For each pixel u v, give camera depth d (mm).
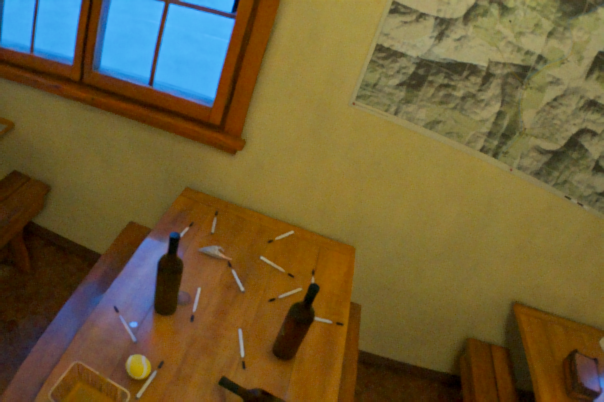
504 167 1535
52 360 1221
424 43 1364
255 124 1642
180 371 1074
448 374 2189
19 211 1716
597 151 1405
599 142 1385
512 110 1415
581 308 1814
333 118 1575
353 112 1549
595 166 1438
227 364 1143
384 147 1597
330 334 1351
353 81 1489
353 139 1604
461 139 1518
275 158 1702
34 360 1189
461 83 1409
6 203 1722
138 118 1681
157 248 1433
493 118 1448
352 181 1695
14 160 1965
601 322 1840
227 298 1351
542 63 1297
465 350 2078
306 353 1259
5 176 1866
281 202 1802
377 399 2038
